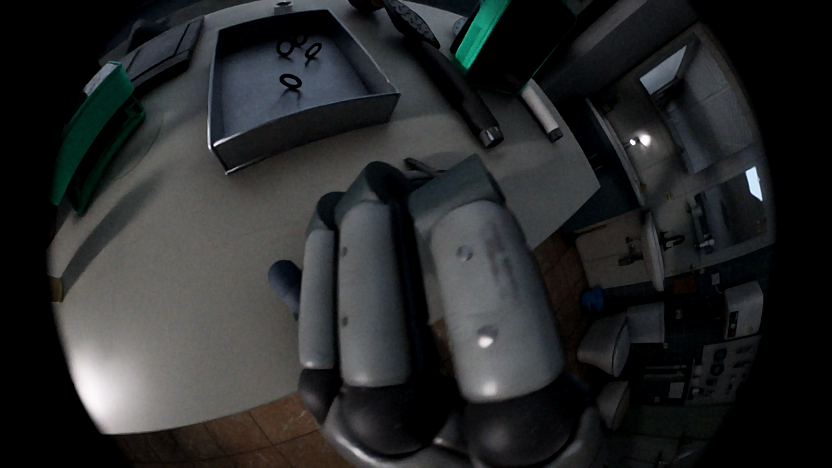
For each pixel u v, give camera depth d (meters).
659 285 0.800
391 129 0.147
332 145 0.127
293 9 0.155
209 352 0.070
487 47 0.155
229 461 0.418
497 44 0.152
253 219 0.098
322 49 0.143
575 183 0.244
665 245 0.894
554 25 0.127
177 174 0.081
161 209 0.073
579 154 0.290
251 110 0.107
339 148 0.128
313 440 0.660
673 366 0.763
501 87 0.220
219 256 0.086
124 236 0.054
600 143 0.954
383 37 0.185
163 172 0.076
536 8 0.108
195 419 0.050
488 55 0.165
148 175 0.069
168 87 0.079
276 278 0.077
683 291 0.745
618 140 1.007
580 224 1.290
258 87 0.112
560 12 0.109
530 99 0.237
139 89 0.056
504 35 0.141
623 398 1.003
